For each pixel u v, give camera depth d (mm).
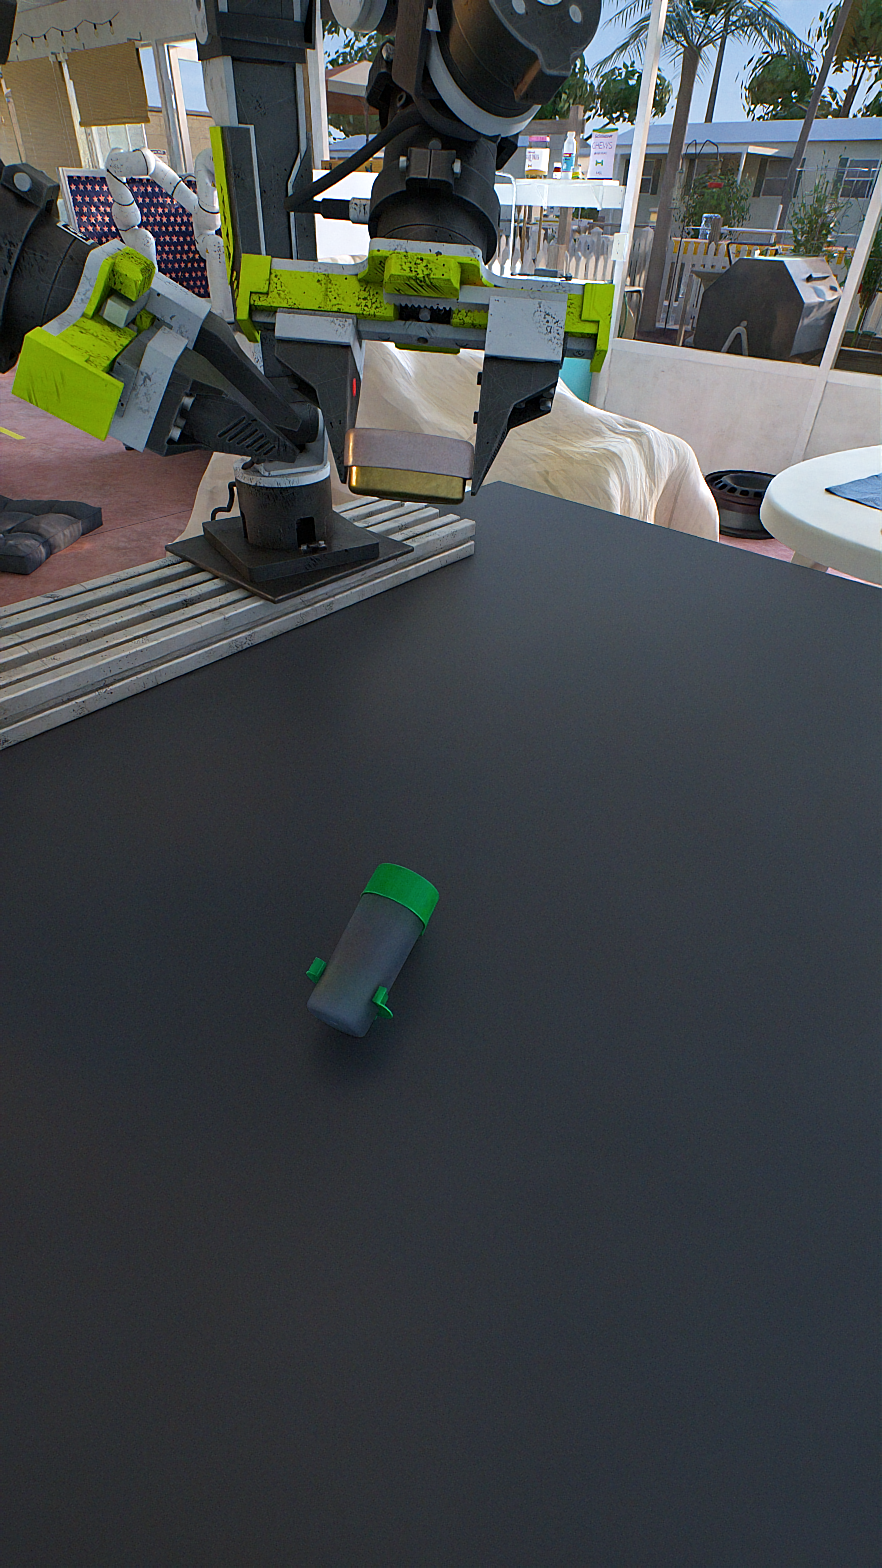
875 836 509
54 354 255
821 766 571
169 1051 369
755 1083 363
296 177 563
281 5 502
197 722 598
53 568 2989
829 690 662
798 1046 380
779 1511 244
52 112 6556
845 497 1622
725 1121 348
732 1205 319
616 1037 381
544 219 12600
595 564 879
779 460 3853
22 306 298
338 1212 313
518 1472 250
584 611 778
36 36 6406
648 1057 373
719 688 660
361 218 374
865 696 655
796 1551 237
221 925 433
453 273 343
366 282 366
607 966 417
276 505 707
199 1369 270
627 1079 363
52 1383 266
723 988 407
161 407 298
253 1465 250
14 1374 267
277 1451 253
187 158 5924
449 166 333
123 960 412
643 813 522
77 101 6241
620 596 809
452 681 658
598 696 644
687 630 748
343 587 765
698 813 523
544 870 475
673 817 519
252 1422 259
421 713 616
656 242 8514
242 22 496
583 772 558
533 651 706
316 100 4777
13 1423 257
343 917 440
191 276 4243
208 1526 238
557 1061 370
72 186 3654
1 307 294
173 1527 238
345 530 777
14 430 4656
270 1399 264
